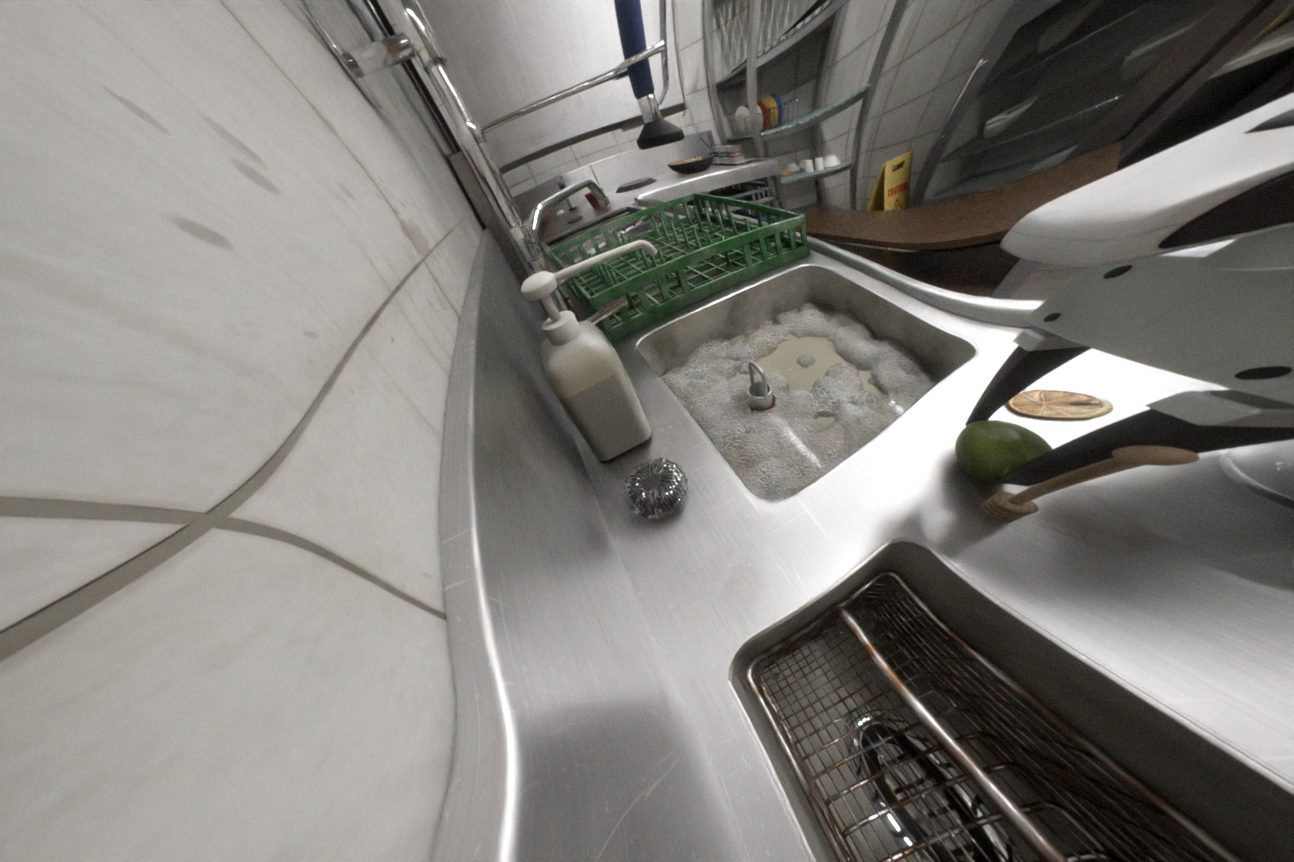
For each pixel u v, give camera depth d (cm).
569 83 70.0
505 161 78.0
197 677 5.0
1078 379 30.5
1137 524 22.7
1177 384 28.3
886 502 30.2
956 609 24.4
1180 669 19.0
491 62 64.1
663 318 67.2
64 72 9.1
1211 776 18.8
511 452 21.9
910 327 47.9
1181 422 17.1
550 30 64.4
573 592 18.8
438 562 12.6
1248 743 17.8
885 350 52.2
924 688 30.9
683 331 67.3
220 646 5.2
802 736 31.4
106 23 11.1
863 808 27.9
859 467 34.2
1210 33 128.1
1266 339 15.9
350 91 28.9
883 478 32.0
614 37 67.9
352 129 23.6
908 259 175.0
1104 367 30.7
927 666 30.0
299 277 10.7
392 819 6.2
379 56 31.9
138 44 11.5
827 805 27.5
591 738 9.9
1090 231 14.6
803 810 21.5
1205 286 17.3
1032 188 132.6
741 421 53.7
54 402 5.5
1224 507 22.8
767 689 36.5
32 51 8.9
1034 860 26.2
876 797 28.0
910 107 204.2
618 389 40.5
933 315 43.9
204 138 10.9
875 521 29.5
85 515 5.1
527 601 13.2
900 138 212.9
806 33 147.4
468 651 9.1
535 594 14.3
